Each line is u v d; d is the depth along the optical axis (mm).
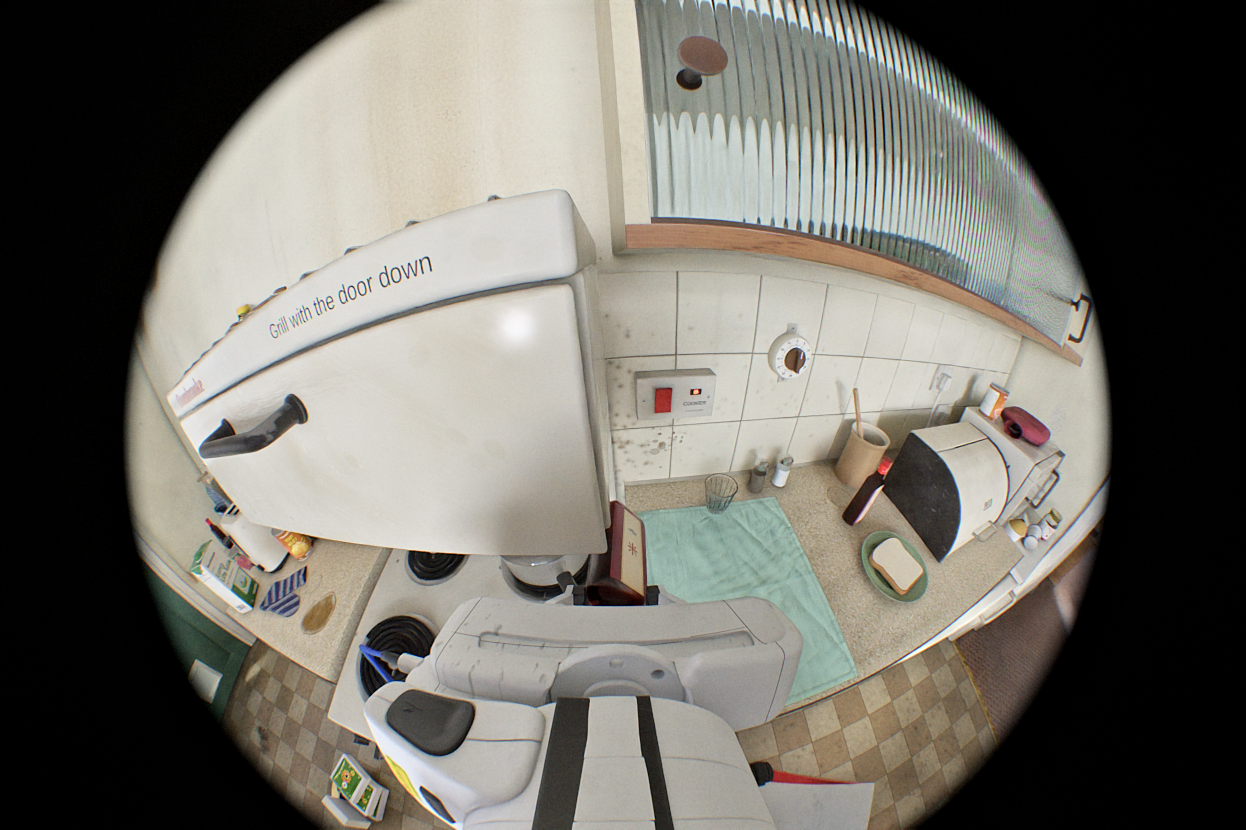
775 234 149
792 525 532
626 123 111
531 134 282
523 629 130
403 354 111
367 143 227
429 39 131
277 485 158
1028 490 291
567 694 98
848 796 166
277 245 275
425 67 168
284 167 184
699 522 569
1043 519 292
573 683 98
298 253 303
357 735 213
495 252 92
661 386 497
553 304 105
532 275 99
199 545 514
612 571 211
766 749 624
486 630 124
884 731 502
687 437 612
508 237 89
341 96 146
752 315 463
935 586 327
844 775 425
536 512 174
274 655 683
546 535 189
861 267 156
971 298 153
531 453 147
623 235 168
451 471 152
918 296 417
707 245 156
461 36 144
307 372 107
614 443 612
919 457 443
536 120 268
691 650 117
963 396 575
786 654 92
